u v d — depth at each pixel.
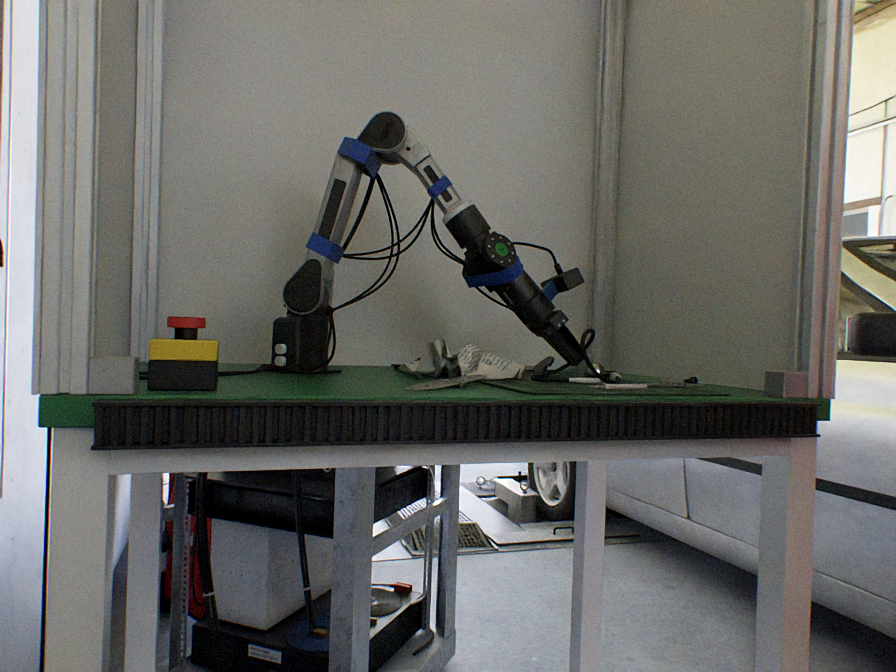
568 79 1.441
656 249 1.302
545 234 1.434
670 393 0.873
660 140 1.300
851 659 2.077
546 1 1.420
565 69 1.438
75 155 0.626
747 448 0.885
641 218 1.353
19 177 1.336
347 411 0.680
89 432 0.644
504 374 0.996
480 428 0.725
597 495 1.424
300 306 1.031
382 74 1.316
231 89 1.231
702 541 2.552
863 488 1.853
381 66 1.315
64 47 0.621
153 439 0.627
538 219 1.428
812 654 2.098
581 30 1.447
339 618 1.393
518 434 0.742
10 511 1.344
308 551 1.798
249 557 1.658
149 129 1.162
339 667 1.393
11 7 1.201
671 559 2.945
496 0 1.385
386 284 1.330
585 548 1.418
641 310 1.343
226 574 1.685
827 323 0.908
